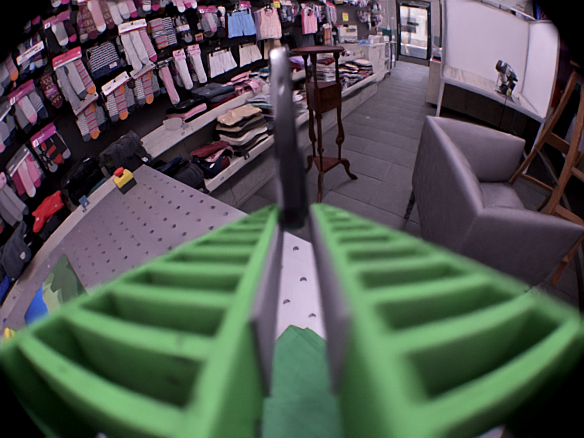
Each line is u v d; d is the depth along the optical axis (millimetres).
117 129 1300
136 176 767
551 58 644
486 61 1690
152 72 1194
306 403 250
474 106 2301
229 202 1612
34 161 739
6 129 464
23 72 419
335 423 225
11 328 298
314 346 315
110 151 1006
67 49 632
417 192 1090
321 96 1198
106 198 704
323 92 1191
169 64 1317
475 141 833
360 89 2726
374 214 1505
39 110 616
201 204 585
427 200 916
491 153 818
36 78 571
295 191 71
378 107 2795
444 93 2500
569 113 794
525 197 1385
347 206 1586
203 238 57
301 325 348
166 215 576
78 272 468
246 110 1477
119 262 480
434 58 2297
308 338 324
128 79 1033
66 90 708
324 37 2515
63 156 905
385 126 2376
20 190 654
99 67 859
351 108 2696
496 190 846
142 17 938
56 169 885
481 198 547
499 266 595
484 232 520
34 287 433
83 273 464
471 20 1425
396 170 1803
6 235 677
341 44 3015
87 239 559
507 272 607
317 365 293
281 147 72
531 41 931
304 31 2119
